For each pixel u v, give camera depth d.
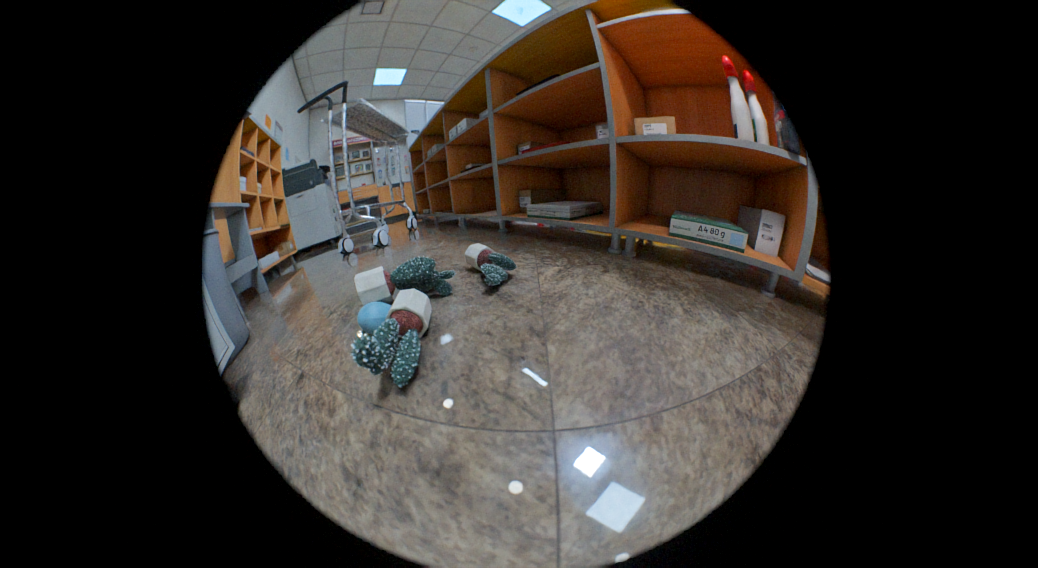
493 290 0.407
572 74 0.391
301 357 0.196
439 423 0.148
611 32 0.249
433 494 0.080
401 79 2.194
